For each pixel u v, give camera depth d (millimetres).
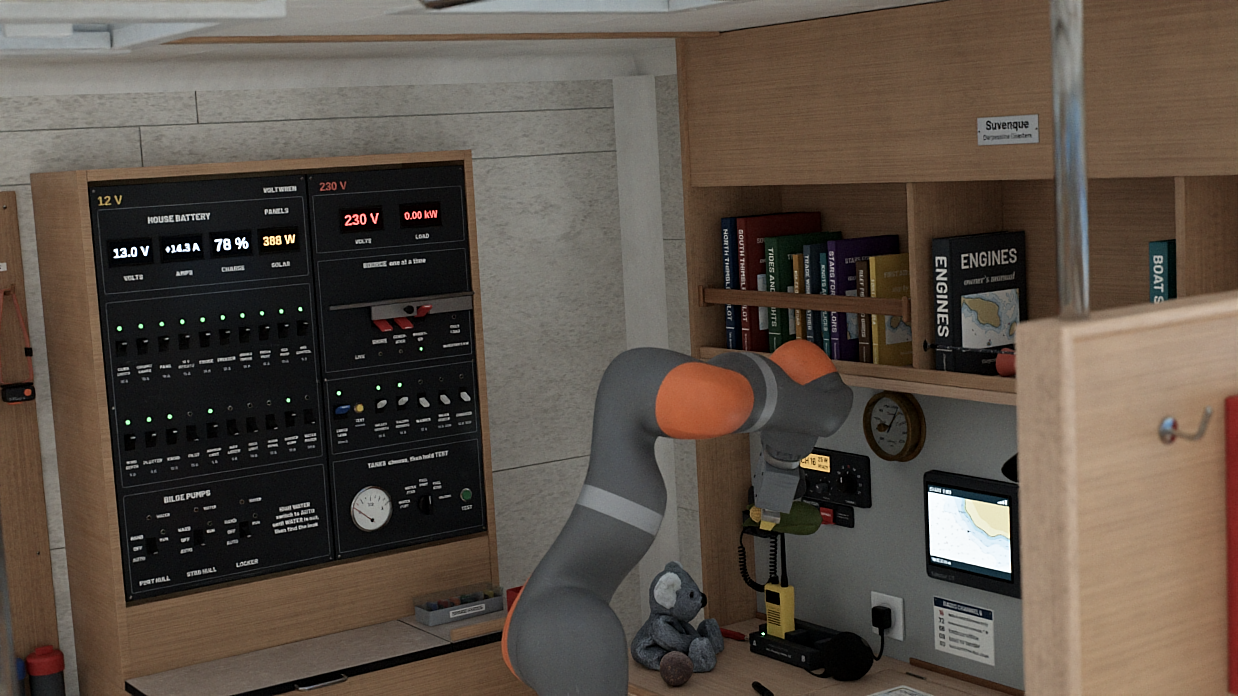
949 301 2973
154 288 3105
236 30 2669
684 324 3972
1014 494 2987
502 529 3890
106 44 2501
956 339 2983
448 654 3252
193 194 3135
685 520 4057
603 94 3966
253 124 3487
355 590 3377
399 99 3670
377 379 3373
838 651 3167
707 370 2665
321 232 3284
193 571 3183
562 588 2655
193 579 3185
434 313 3435
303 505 3301
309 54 3346
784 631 3365
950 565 3135
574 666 2554
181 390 3147
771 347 3422
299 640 3315
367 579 3390
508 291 3856
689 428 2642
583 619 2581
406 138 3686
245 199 3192
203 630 3203
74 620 3331
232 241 3180
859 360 3266
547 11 2578
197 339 3158
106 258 3052
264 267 3223
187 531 3172
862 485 3311
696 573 4045
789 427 2909
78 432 3171
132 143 3348
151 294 3103
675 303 3992
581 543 2641
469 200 3461
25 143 3232
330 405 3319
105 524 3100
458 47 3387
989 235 3013
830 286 3264
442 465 3469
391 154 3355
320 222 3281
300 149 3549
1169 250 2591
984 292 3015
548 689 2575
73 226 3057
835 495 3380
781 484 3061
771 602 3382
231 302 3190
